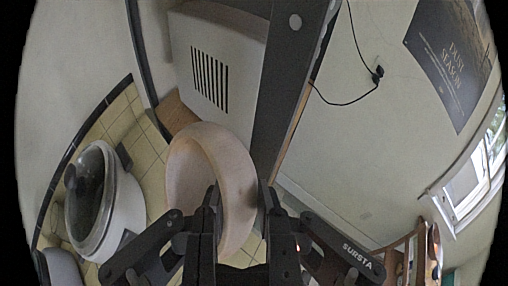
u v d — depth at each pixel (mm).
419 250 369
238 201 100
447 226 320
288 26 82
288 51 91
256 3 85
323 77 663
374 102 553
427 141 402
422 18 220
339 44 535
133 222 184
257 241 290
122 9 190
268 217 82
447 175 312
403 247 797
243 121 309
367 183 794
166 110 429
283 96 113
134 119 359
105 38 178
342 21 475
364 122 635
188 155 157
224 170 99
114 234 128
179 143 131
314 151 941
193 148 157
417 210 574
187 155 156
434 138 361
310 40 79
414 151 483
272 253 51
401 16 293
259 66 216
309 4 67
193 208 159
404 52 352
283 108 119
